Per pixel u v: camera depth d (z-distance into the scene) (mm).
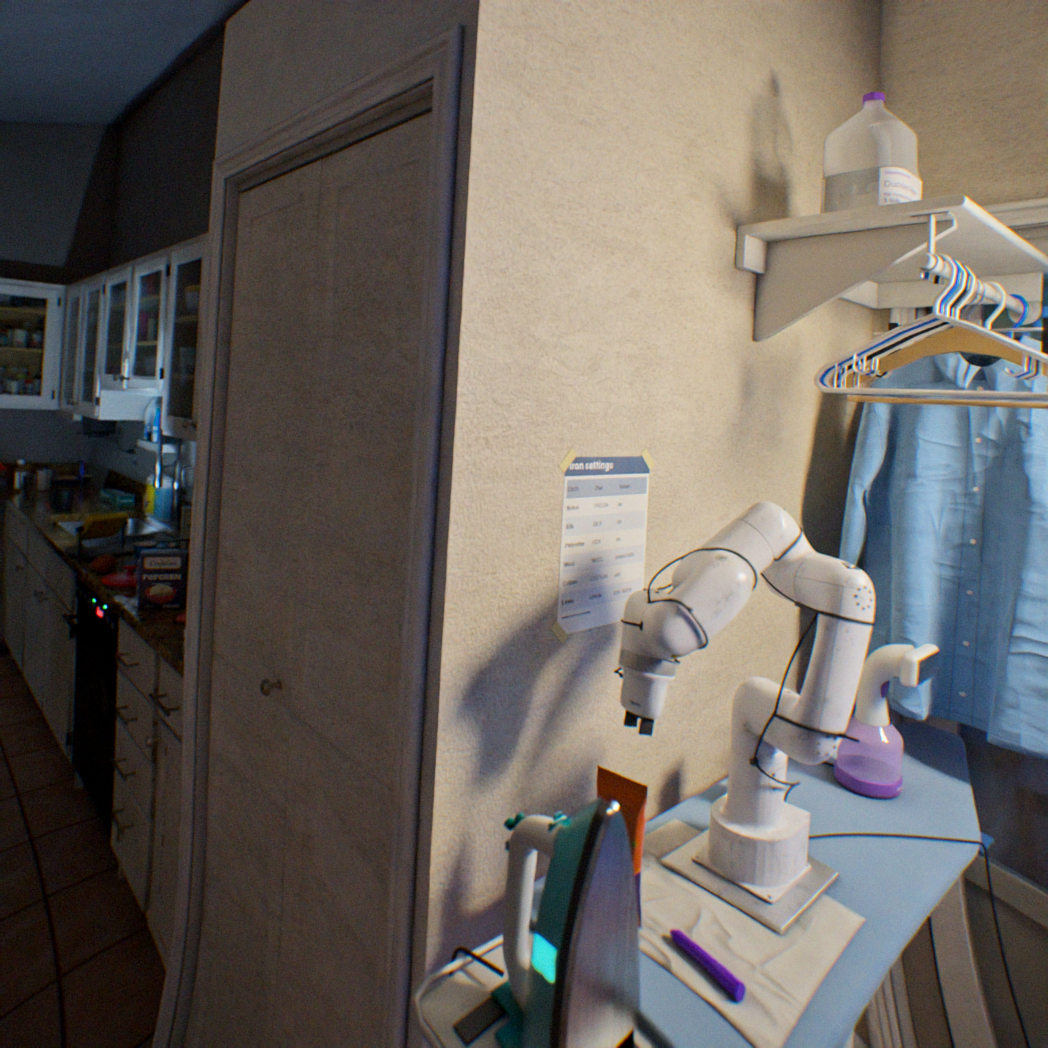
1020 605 1315
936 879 1094
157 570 2124
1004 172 1661
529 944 919
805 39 1608
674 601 947
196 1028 1592
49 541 2934
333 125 1276
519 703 1085
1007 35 1674
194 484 1658
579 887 728
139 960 1979
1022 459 1343
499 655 1056
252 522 1528
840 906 1008
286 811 1346
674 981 860
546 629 1118
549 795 1134
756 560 1023
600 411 1188
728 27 1401
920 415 1481
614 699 1231
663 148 1275
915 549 1452
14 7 2962
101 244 4814
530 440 1085
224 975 1535
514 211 1049
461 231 1000
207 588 1639
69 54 3509
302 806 1308
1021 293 1606
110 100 4314
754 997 851
